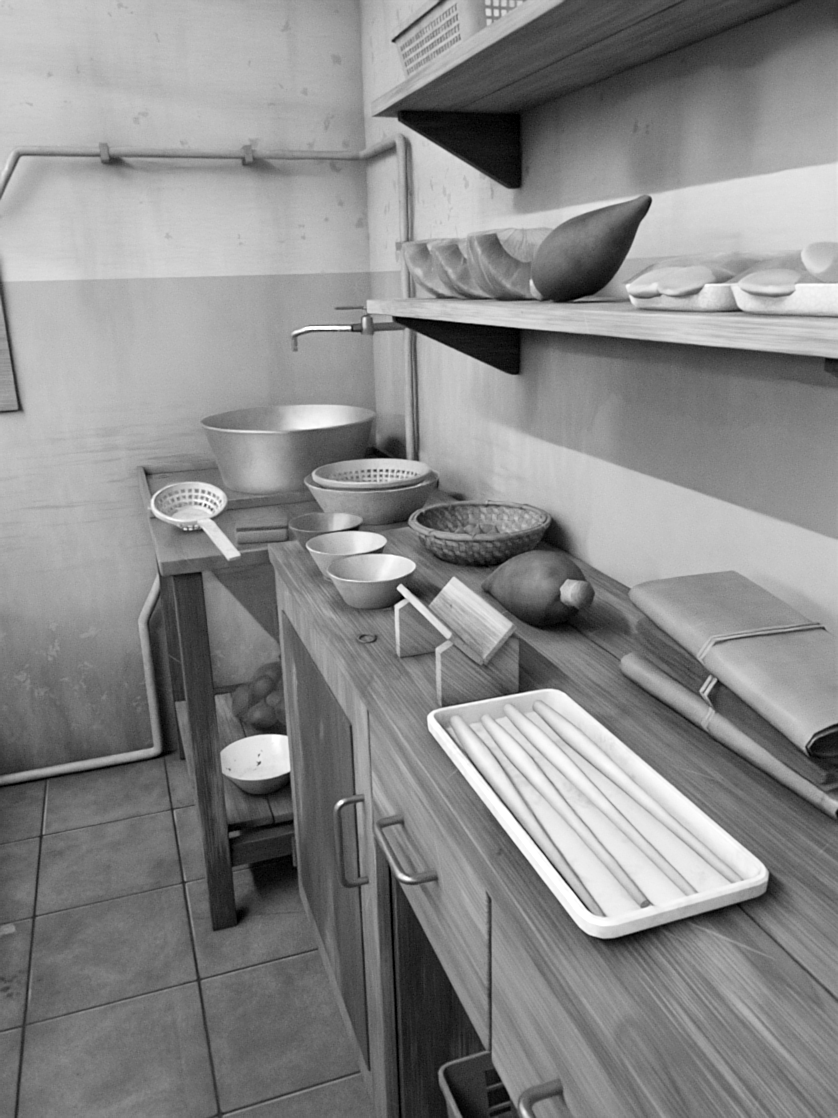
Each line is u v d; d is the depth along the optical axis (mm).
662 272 766
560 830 728
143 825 2151
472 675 950
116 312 2148
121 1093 1439
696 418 1109
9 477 2168
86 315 2129
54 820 2182
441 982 1174
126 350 2178
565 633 1135
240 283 2223
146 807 2225
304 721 1442
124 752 2449
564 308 899
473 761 818
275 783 1878
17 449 2157
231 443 1961
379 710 959
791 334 593
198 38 2051
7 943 1776
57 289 2094
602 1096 567
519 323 972
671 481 1175
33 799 2275
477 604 1014
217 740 1684
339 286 2304
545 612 1102
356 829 1171
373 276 2299
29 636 2283
